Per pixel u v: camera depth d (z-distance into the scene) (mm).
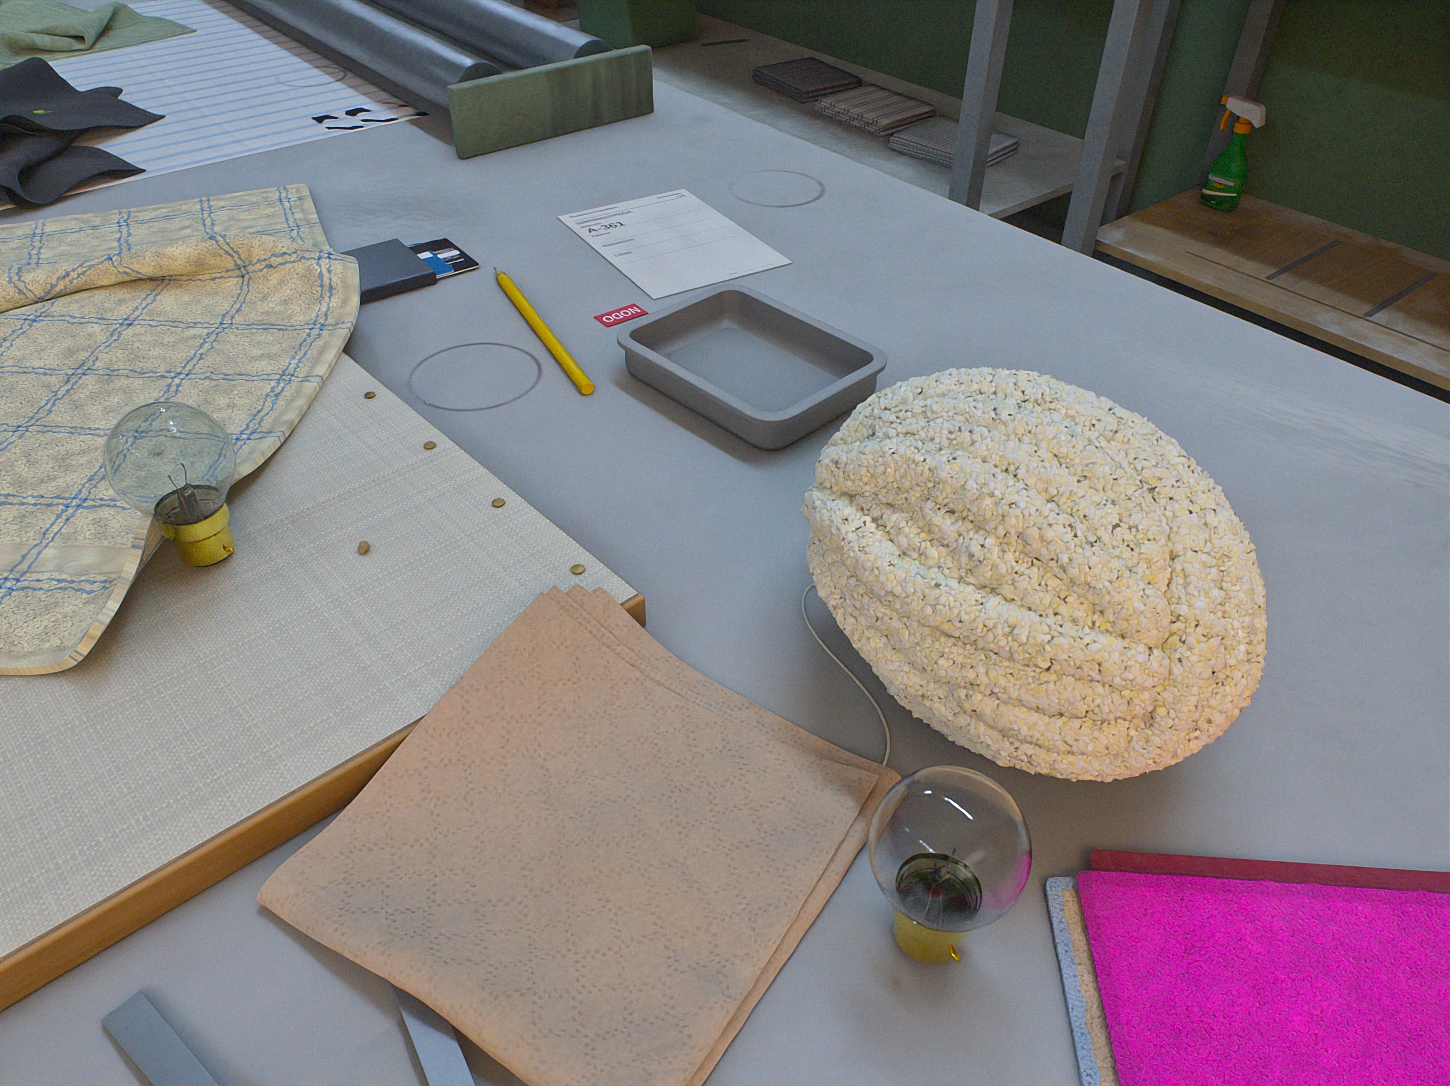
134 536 412
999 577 318
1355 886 344
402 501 473
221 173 822
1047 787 379
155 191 793
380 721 375
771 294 672
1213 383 593
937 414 353
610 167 837
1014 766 359
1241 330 640
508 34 960
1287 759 389
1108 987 315
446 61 859
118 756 362
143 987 319
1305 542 486
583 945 326
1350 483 521
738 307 630
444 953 315
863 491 363
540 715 388
